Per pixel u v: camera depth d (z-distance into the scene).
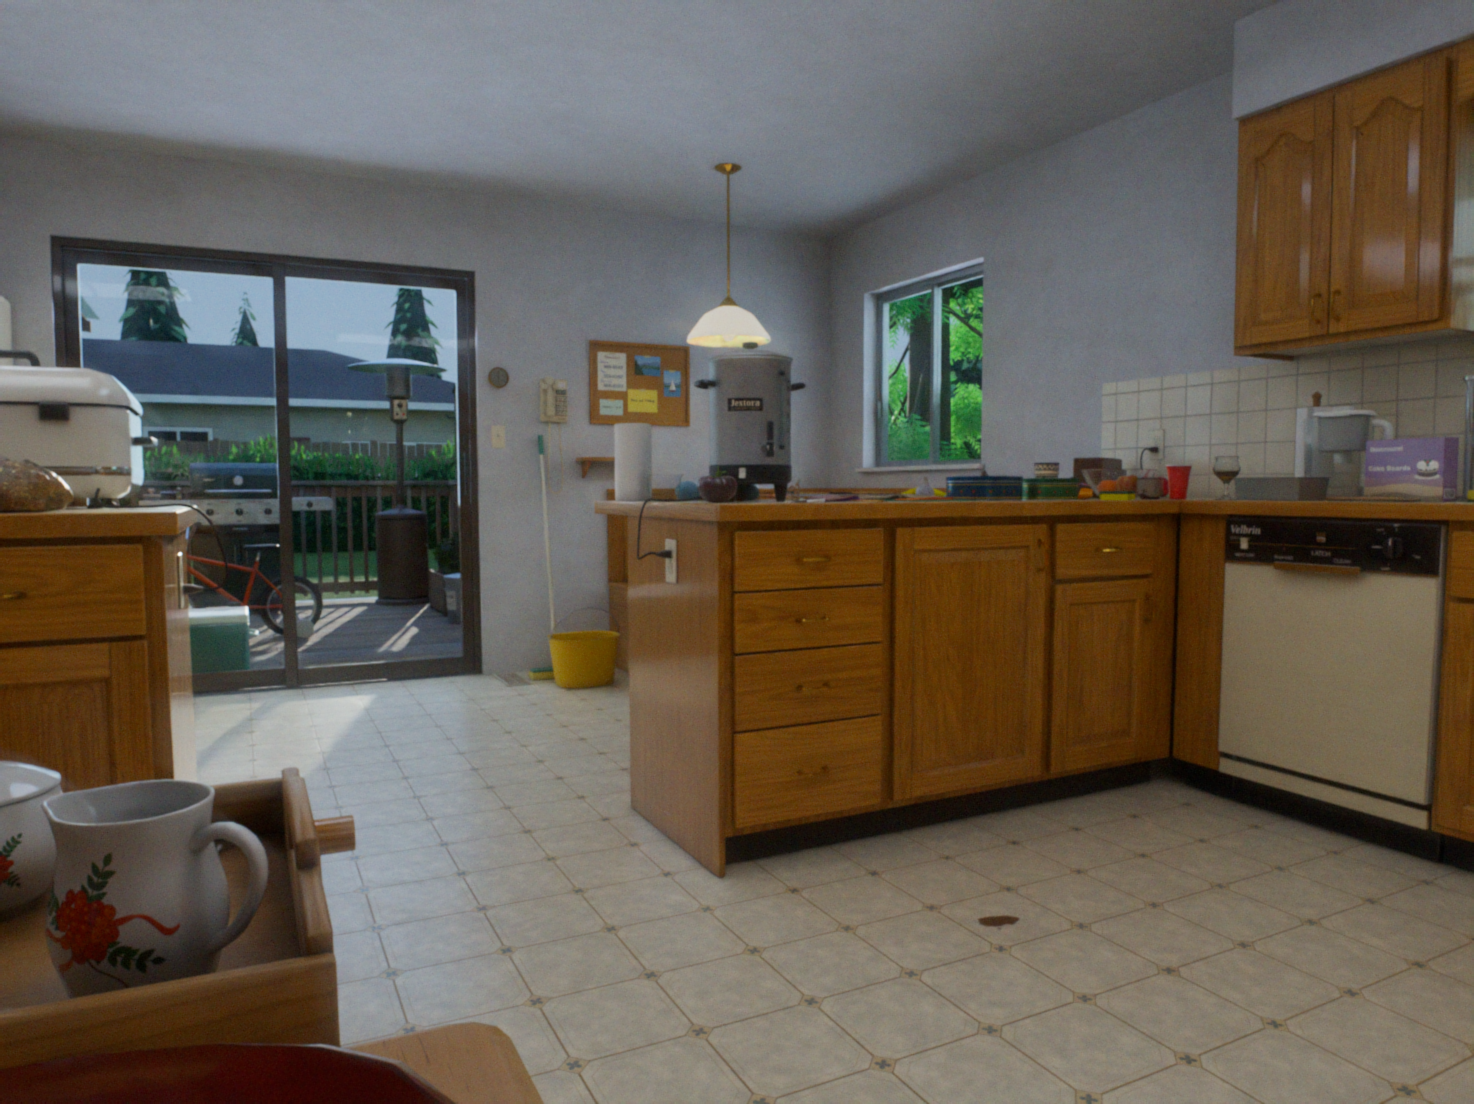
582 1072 1.590
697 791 2.495
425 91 3.639
